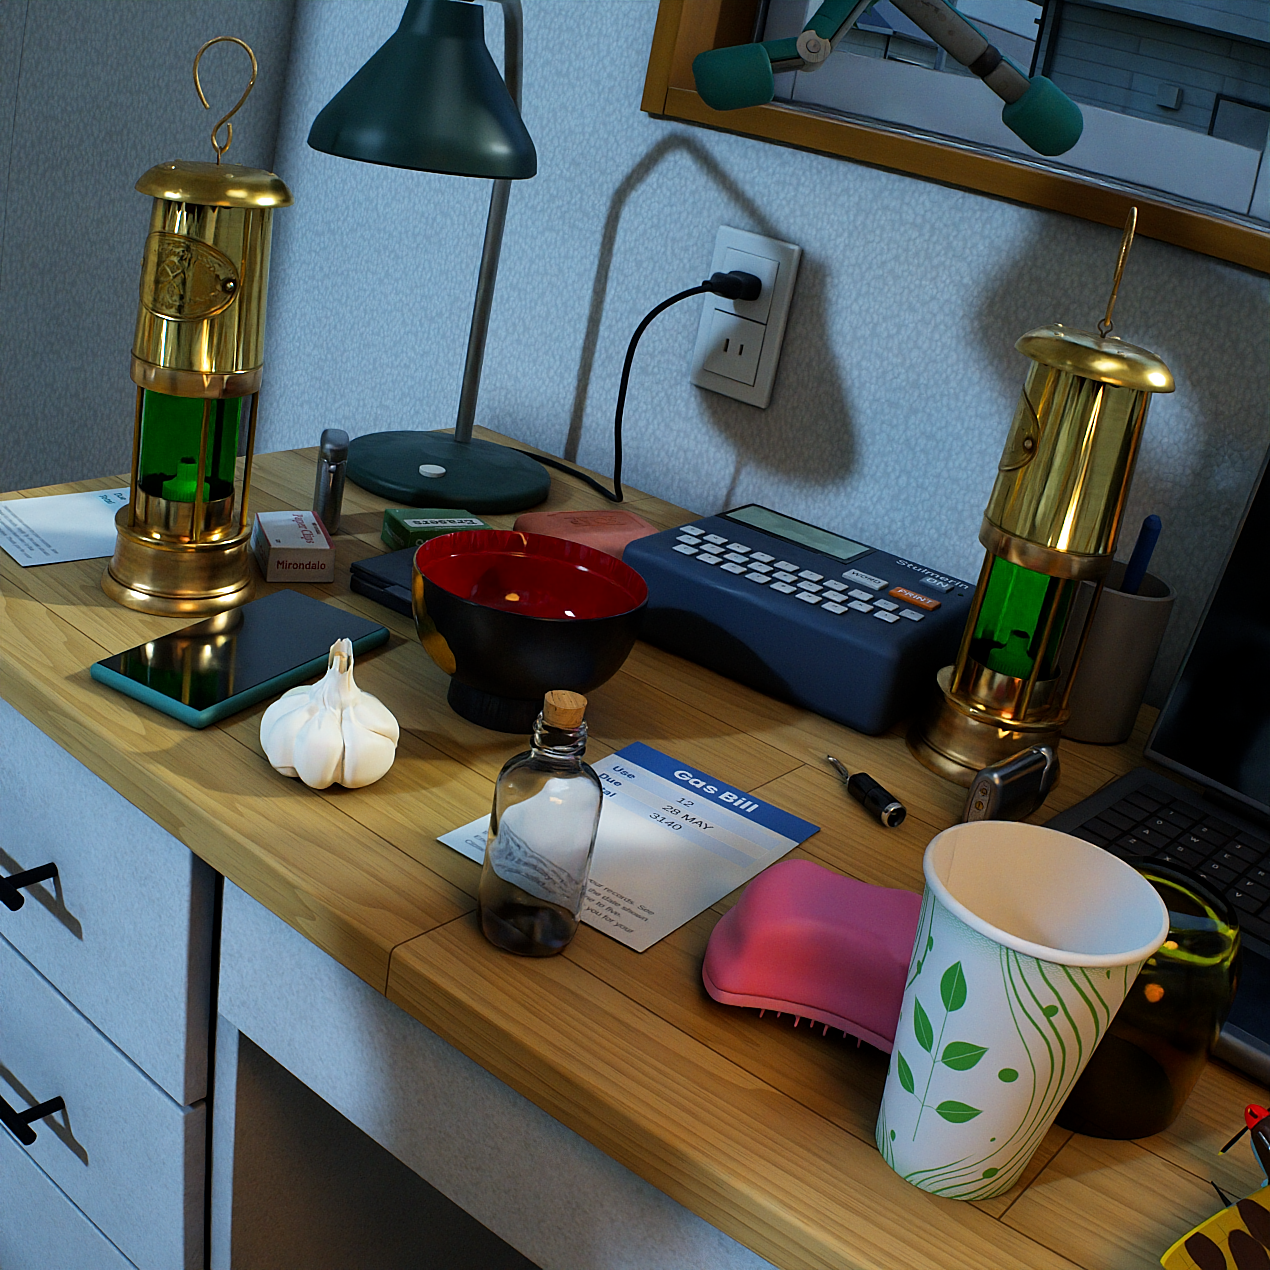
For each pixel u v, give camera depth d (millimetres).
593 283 1133
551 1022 517
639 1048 512
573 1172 515
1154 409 879
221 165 721
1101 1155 493
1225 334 840
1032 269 910
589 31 1086
